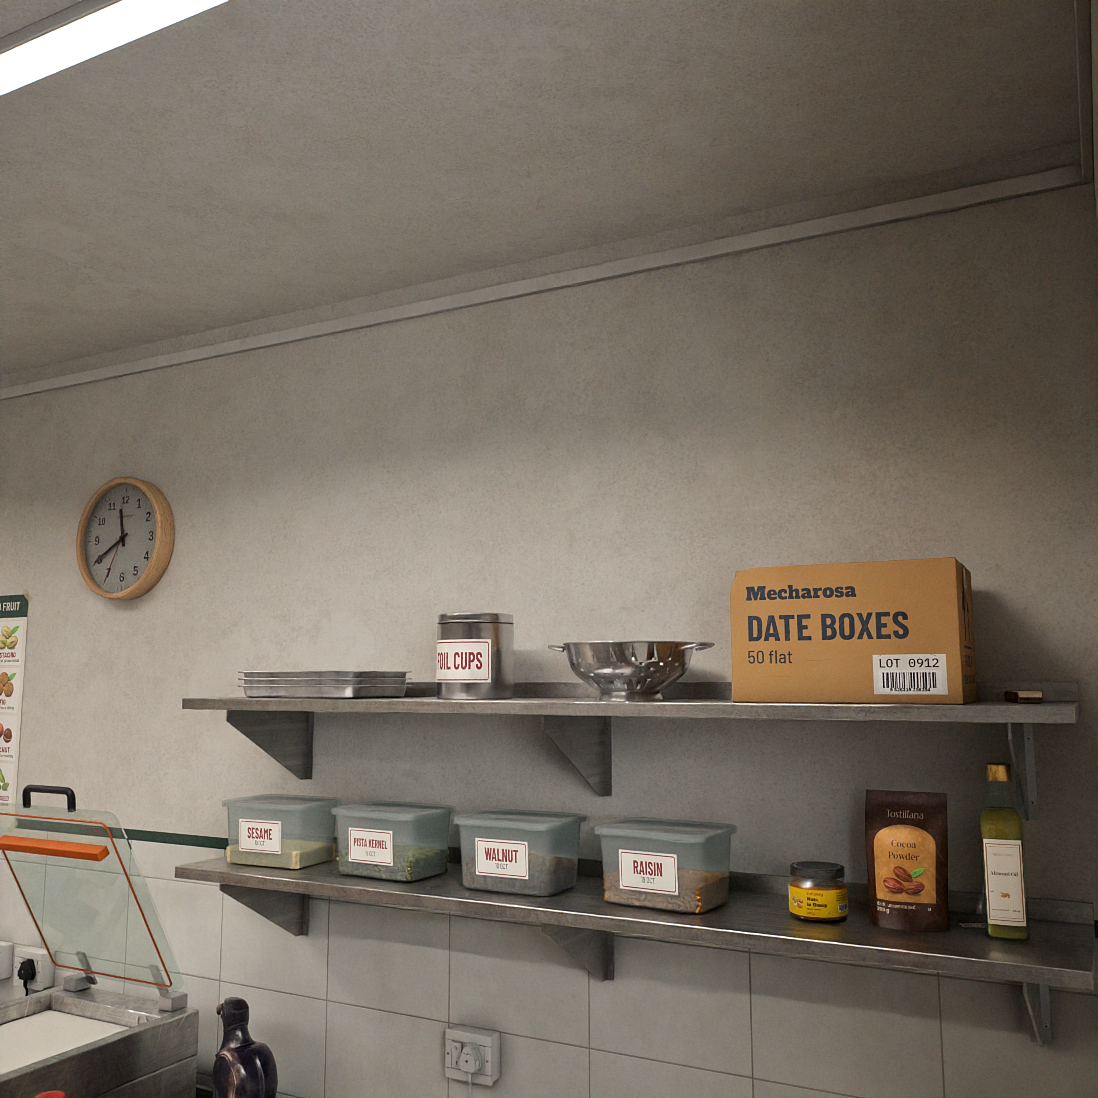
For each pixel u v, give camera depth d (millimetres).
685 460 1893
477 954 1978
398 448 2206
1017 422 1635
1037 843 1555
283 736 2158
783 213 1858
